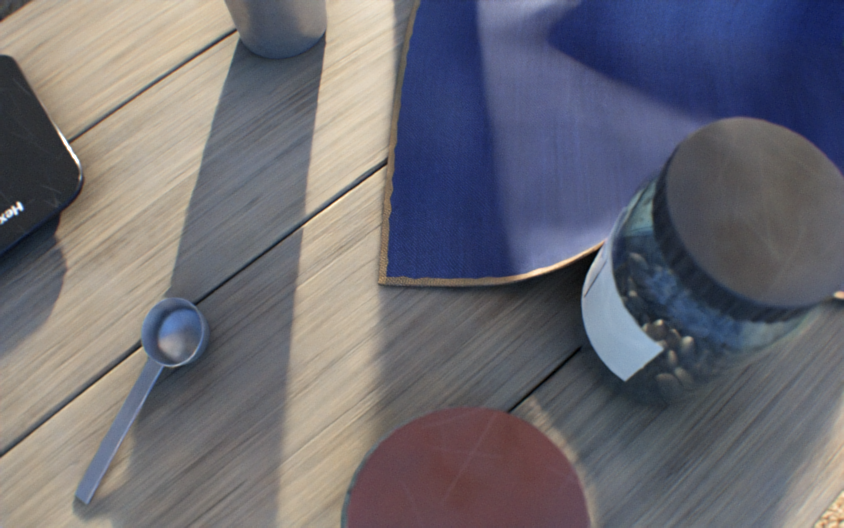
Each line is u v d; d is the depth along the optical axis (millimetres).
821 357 354
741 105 418
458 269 376
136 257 389
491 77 430
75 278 385
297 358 363
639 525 324
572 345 362
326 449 344
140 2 472
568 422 346
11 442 347
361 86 432
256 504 334
